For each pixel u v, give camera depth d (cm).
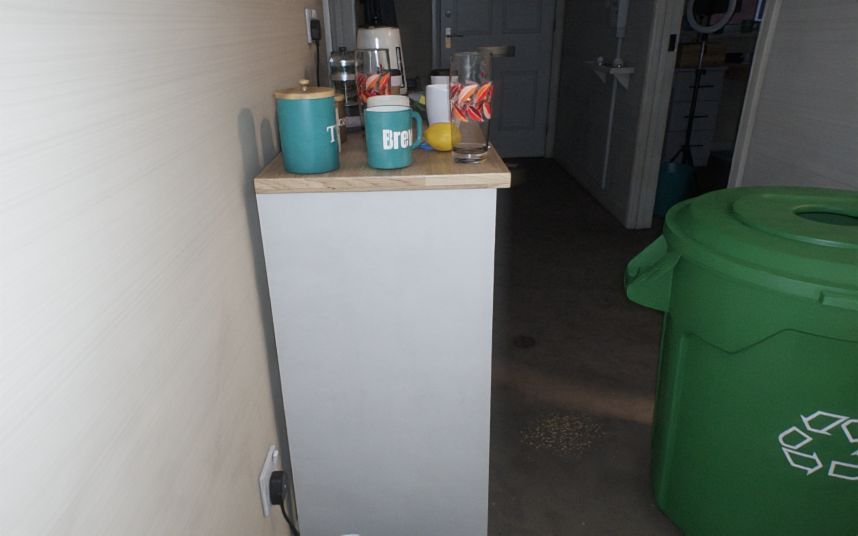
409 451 114.2
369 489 117.7
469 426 111.9
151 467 60.2
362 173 94.3
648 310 235.2
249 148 98.1
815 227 107.8
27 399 41.7
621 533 135.3
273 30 118.1
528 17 453.6
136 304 57.6
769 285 98.5
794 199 125.8
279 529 113.0
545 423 171.5
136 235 58.0
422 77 469.3
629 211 321.4
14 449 40.5
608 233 318.7
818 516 111.8
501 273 272.2
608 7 351.5
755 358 106.9
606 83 359.5
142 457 58.3
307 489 117.6
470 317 102.8
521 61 465.3
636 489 147.5
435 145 106.7
